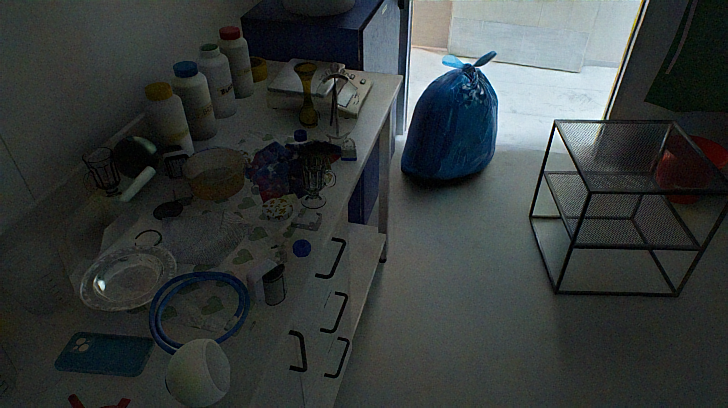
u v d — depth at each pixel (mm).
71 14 1160
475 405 1796
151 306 978
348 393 1830
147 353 924
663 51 2509
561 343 1993
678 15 2401
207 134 1461
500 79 3737
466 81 2540
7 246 1069
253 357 919
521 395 1826
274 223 1194
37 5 1075
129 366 904
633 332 2035
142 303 987
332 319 1461
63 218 1198
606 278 2252
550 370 1903
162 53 1487
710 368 1916
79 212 1137
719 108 2531
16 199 1097
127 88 1369
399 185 2765
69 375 895
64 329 968
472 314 2099
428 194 2705
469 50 3973
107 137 1325
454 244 2414
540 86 3650
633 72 2601
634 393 1836
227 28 1571
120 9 1302
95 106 1269
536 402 1806
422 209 2610
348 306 1652
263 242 1145
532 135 3152
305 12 1883
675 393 1838
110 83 1306
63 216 1197
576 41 3670
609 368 1911
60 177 1199
